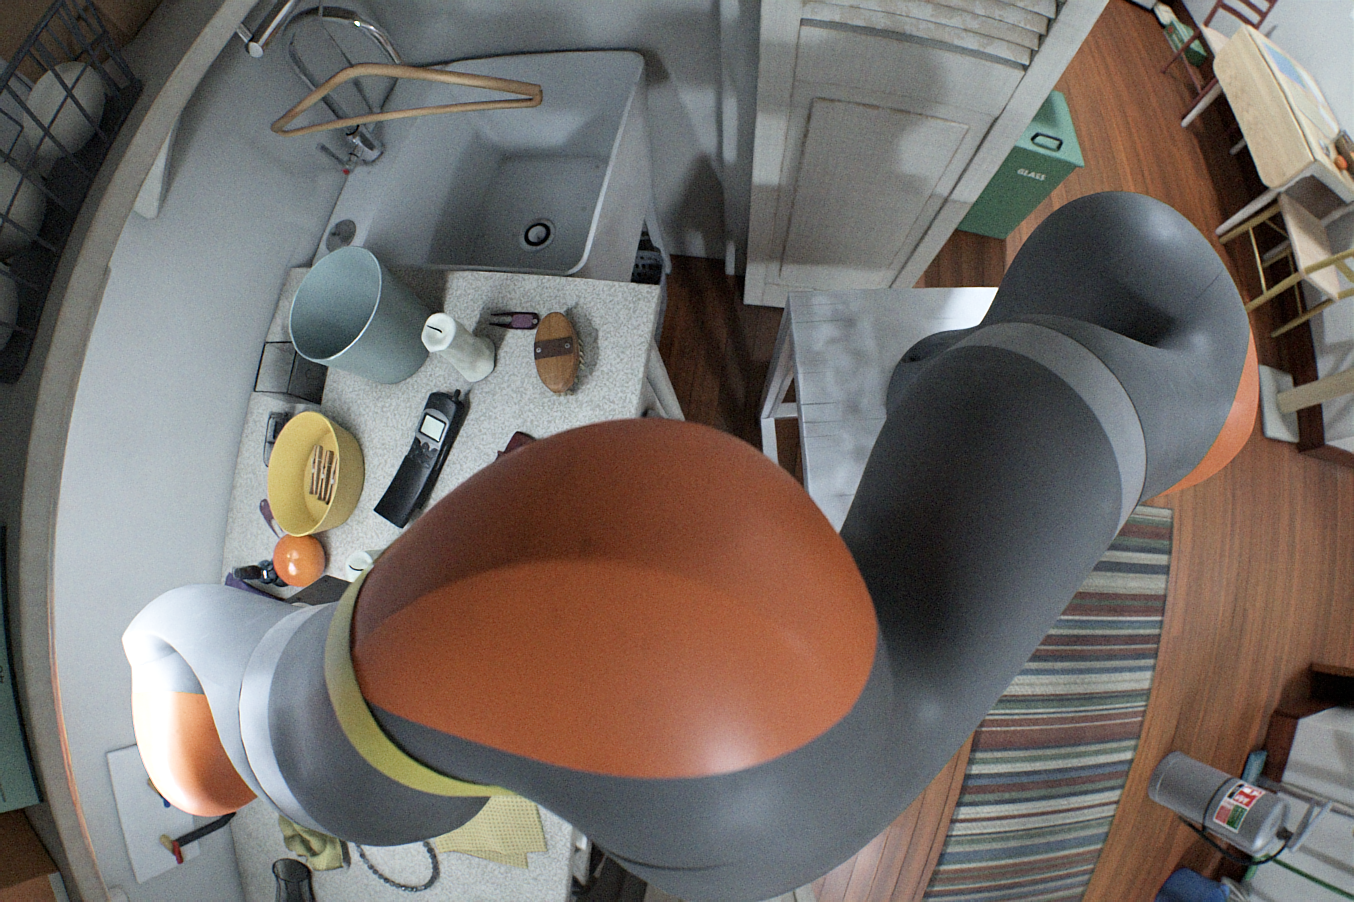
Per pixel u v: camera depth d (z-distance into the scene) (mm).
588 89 904
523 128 1029
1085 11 425
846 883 1258
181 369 537
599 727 110
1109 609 1355
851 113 755
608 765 112
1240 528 1349
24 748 90
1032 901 1161
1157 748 1234
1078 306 303
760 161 919
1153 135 1674
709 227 1461
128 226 394
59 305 137
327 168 751
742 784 112
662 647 109
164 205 444
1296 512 1322
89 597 373
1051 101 1159
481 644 116
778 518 132
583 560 113
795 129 827
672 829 115
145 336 462
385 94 836
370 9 696
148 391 480
